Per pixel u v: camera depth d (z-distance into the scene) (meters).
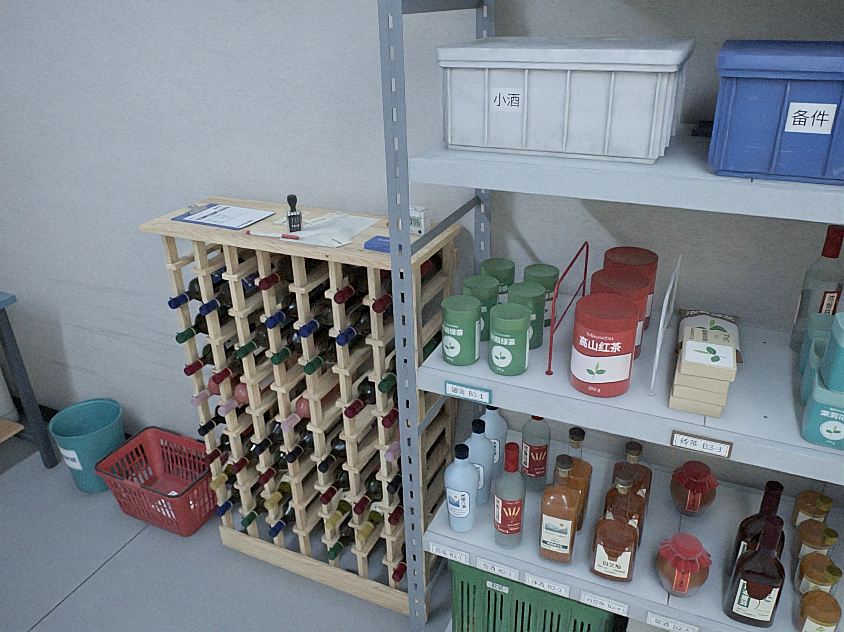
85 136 2.201
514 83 1.100
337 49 1.683
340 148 1.801
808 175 0.937
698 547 1.337
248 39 1.781
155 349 2.516
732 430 1.140
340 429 2.084
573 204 1.590
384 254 1.542
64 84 2.143
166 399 2.620
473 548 1.515
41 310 2.738
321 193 1.889
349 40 1.659
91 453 2.534
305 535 2.145
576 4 1.404
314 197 1.905
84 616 2.096
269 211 1.859
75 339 2.719
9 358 2.535
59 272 2.575
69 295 2.610
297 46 1.727
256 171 1.955
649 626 1.459
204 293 1.877
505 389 1.280
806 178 0.945
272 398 2.052
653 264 1.407
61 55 2.096
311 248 1.592
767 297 1.487
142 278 2.377
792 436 1.119
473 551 1.507
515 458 1.415
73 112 2.178
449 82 1.142
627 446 1.404
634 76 1.018
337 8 1.636
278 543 2.239
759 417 1.172
